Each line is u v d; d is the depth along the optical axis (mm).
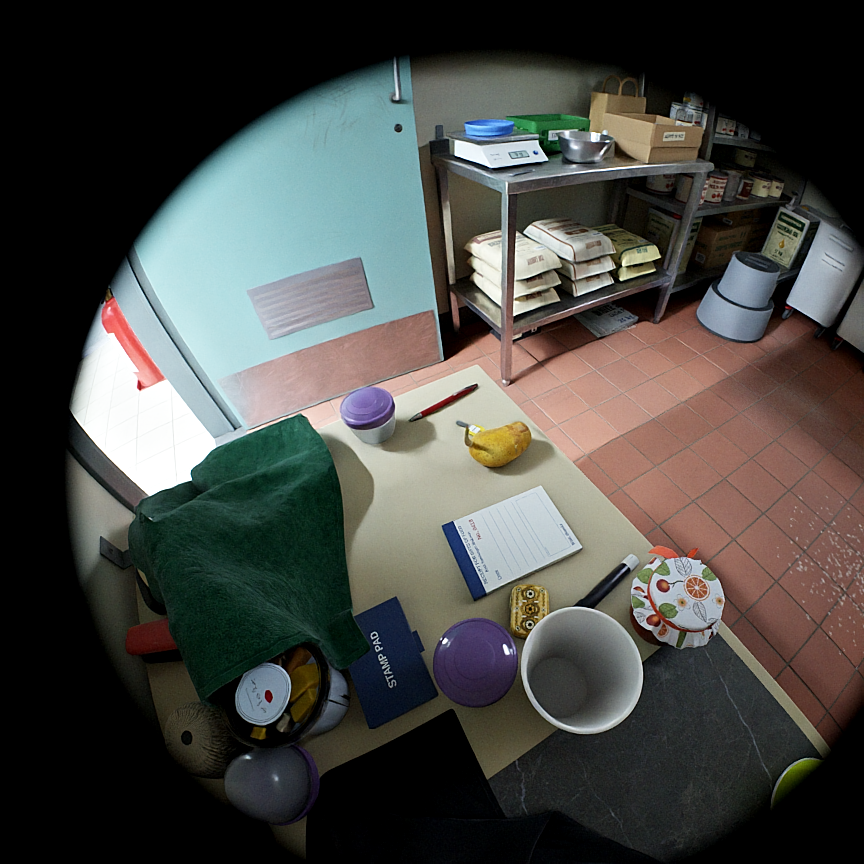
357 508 509
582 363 1904
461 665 328
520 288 1538
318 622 399
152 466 1517
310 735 349
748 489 1442
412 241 1400
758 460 1530
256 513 424
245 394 1504
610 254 1773
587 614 295
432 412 619
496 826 295
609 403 1729
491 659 331
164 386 1847
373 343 1642
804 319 2247
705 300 2082
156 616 412
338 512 480
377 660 381
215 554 346
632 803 314
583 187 1857
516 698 374
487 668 326
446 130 1342
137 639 349
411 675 373
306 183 1084
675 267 1846
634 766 333
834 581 1205
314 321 1437
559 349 1973
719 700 365
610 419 1667
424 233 1399
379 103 1000
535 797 320
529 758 340
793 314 2277
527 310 1620
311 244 1232
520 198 1729
